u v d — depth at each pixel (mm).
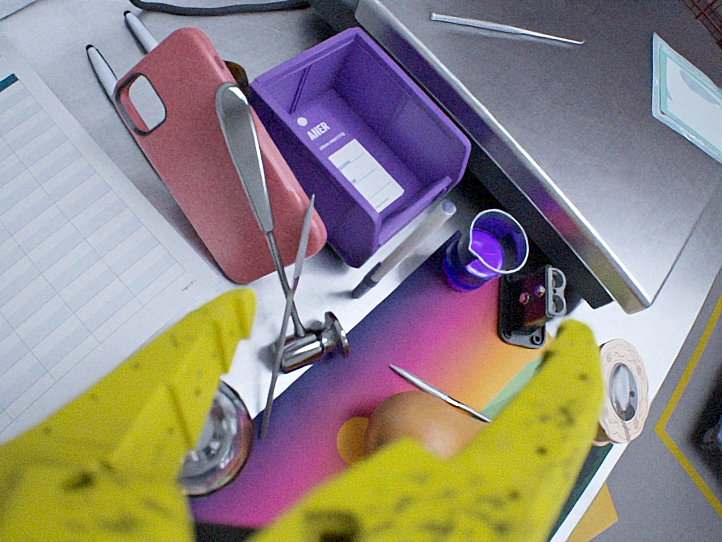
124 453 71
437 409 320
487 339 416
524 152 385
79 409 78
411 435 307
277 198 319
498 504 51
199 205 340
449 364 399
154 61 298
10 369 303
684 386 1617
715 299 1808
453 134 379
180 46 289
